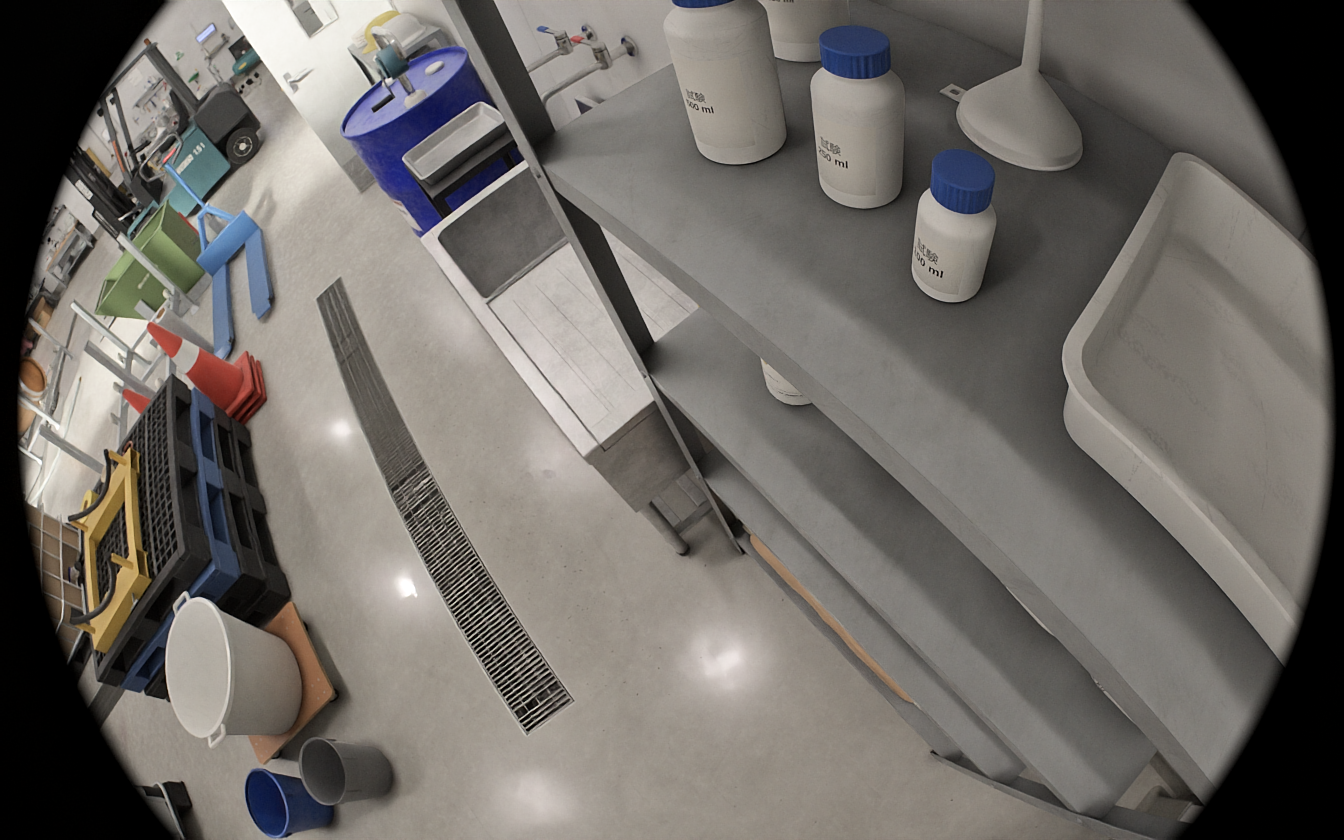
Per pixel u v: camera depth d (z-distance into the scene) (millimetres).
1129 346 300
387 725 1710
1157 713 203
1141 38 328
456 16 372
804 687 1527
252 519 2117
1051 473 284
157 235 2953
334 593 2005
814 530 694
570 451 2055
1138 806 1025
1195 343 286
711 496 1303
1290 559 201
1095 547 258
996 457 297
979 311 341
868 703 1460
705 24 339
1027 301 336
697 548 1795
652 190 456
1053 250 348
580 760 1552
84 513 1634
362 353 2580
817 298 372
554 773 1545
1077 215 357
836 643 1418
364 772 1475
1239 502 233
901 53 492
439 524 2043
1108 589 245
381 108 1864
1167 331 296
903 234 381
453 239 1561
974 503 289
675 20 350
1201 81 298
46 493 3394
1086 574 253
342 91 2782
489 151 1655
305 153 4131
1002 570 287
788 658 1578
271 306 3055
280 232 3506
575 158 504
